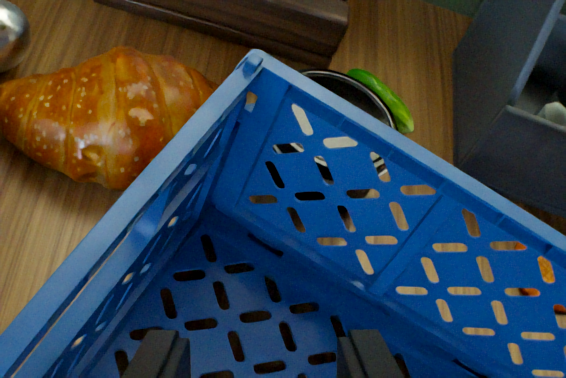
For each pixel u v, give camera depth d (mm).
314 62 505
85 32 465
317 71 444
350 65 523
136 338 357
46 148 377
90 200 394
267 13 476
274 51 501
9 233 368
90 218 388
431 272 437
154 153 379
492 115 453
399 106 485
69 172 383
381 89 487
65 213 385
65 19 467
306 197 423
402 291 423
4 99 386
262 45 498
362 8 568
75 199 392
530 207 496
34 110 378
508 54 456
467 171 479
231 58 491
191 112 394
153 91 381
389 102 484
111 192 402
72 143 373
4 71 417
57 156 379
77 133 372
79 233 381
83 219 386
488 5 518
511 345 424
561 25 525
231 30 491
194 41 490
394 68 537
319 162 402
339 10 482
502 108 444
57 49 450
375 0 580
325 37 487
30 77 394
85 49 457
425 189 475
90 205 393
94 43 462
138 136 373
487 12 516
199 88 407
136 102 375
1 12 396
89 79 381
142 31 481
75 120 372
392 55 545
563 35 532
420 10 591
